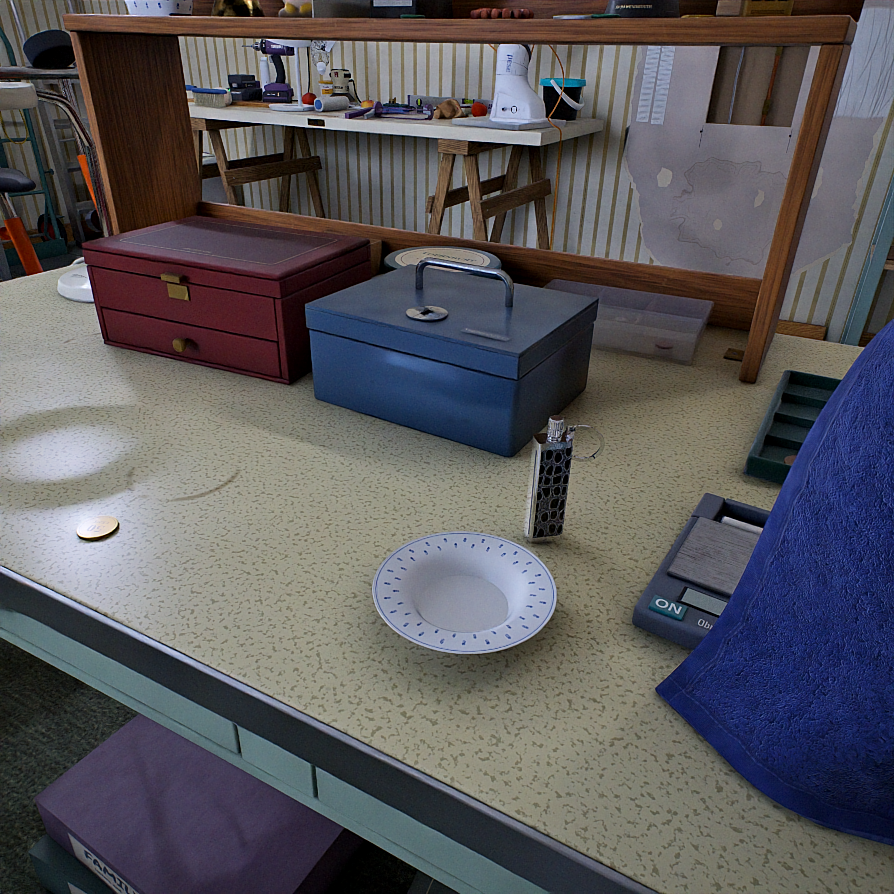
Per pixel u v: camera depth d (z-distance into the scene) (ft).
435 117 8.990
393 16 2.472
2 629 1.874
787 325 9.451
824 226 8.836
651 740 1.066
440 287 2.110
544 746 1.052
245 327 2.135
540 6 2.558
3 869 3.327
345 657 1.197
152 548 1.448
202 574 1.379
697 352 2.478
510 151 10.284
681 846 0.927
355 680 1.154
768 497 1.664
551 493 1.432
